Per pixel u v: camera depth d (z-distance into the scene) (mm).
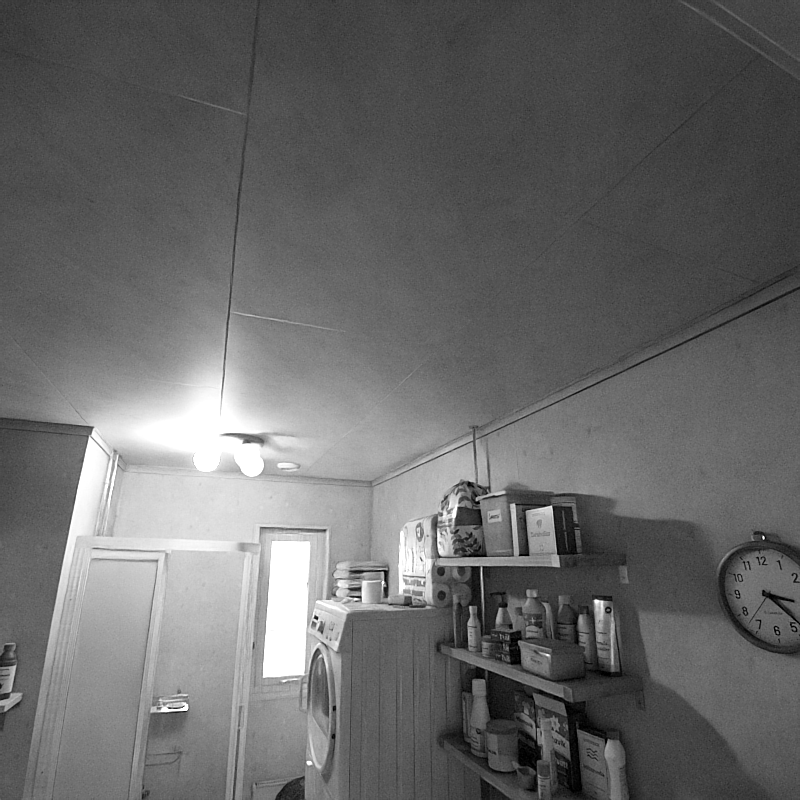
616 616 1345
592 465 1517
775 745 908
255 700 2891
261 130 672
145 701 2035
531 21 530
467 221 864
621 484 1395
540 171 749
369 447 2582
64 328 1244
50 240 895
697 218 848
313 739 1919
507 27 537
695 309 1166
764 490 1010
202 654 2877
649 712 1196
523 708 1545
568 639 1433
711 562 1102
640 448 1346
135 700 2021
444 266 998
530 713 1506
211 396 1776
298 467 3032
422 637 1836
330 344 1355
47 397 1779
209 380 1619
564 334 1300
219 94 616
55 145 684
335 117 654
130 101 620
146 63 571
